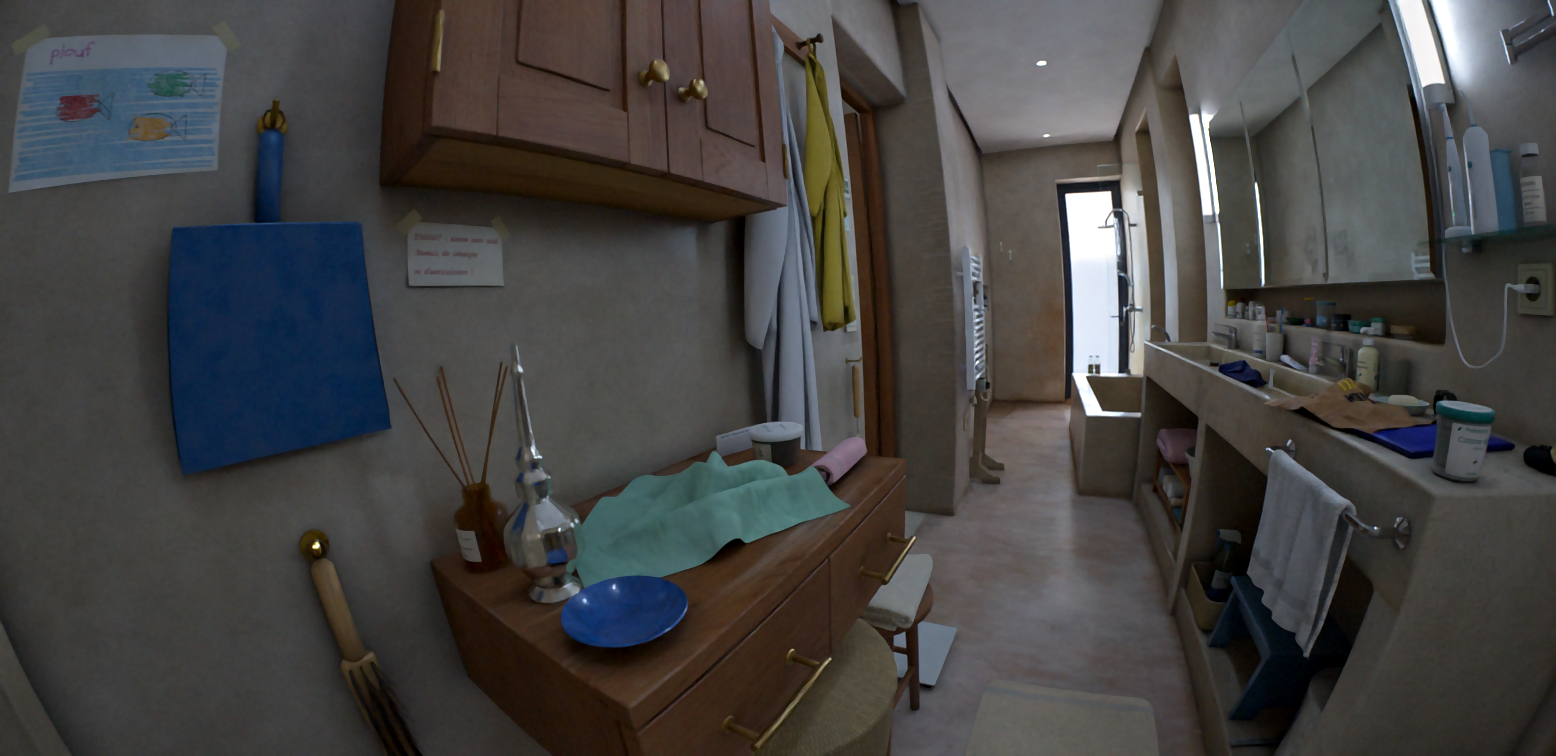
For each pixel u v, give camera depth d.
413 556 0.459
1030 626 1.385
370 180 0.407
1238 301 1.566
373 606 0.412
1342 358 0.727
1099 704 0.964
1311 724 0.404
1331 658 0.510
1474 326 0.300
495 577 0.445
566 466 0.647
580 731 0.328
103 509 0.190
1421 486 0.251
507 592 0.416
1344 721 0.281
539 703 0.366
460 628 0.458
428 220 0.471
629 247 0.736
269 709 0.291
